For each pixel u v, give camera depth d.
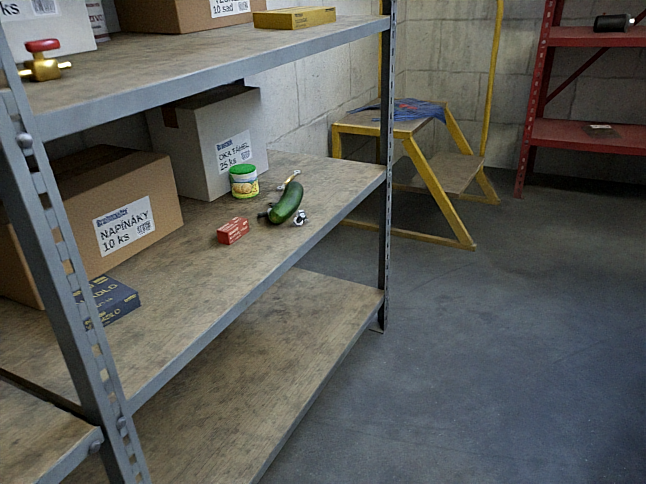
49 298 0.539
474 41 2.557
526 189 2.510
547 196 2.427
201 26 1.043
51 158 1.046
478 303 1.704
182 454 1.062
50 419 0.631
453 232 2.152
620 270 1.845
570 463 1.165
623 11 2.229
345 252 2.043
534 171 2.702
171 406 1.179
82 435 0.606
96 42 0.936
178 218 1.071
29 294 0.825
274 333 1.394
